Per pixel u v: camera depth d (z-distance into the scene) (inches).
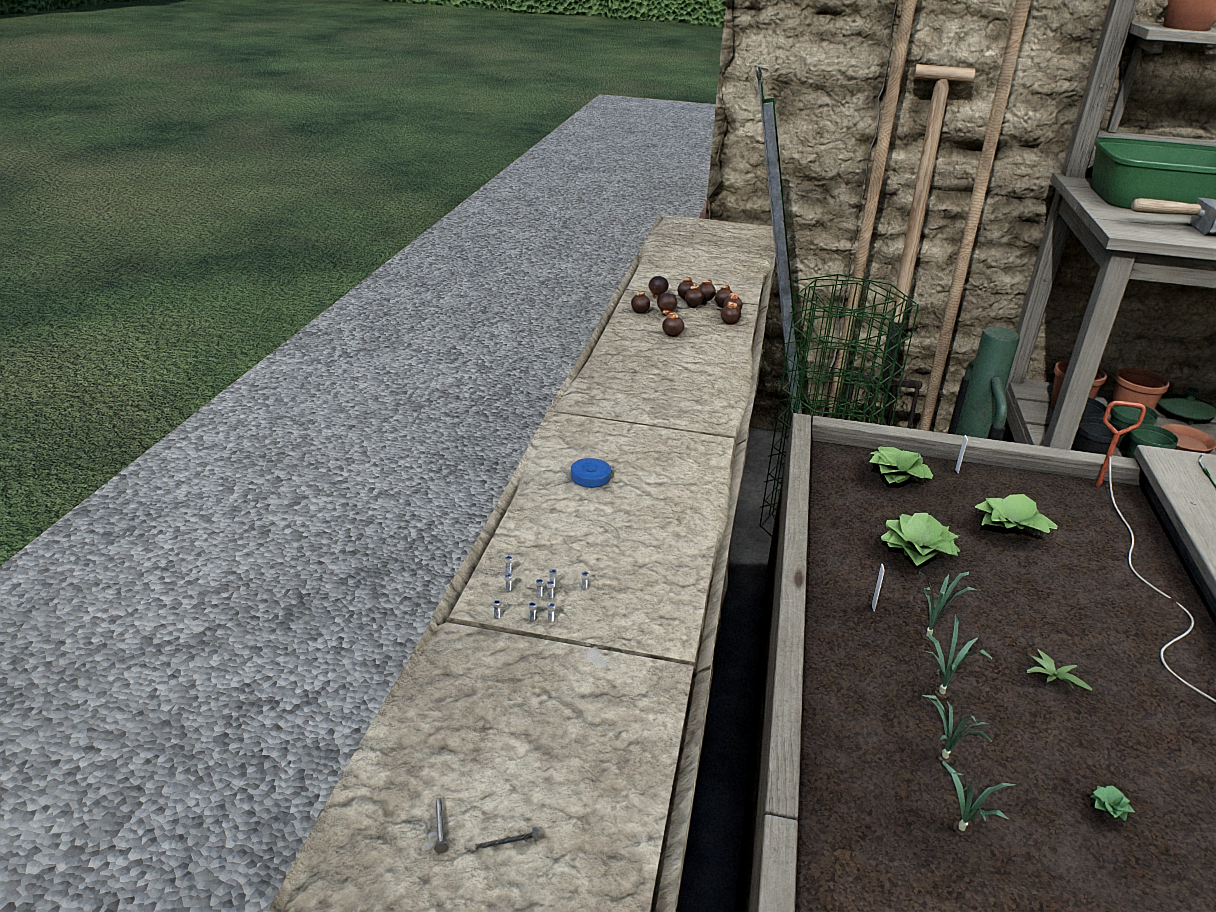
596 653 39.92
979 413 80.44
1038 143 87.94
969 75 84.45
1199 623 58.41
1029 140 87.78
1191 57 82.77
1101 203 78.22
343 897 29.86
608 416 58.61
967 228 86.99
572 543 46.86
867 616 57.48
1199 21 75.13
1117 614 58.89
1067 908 40.97
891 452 72.00
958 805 45.53
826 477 71.44
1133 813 45.54
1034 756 48.54
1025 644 55.99
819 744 48.54
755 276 82.24
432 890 30.20
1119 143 82.47
